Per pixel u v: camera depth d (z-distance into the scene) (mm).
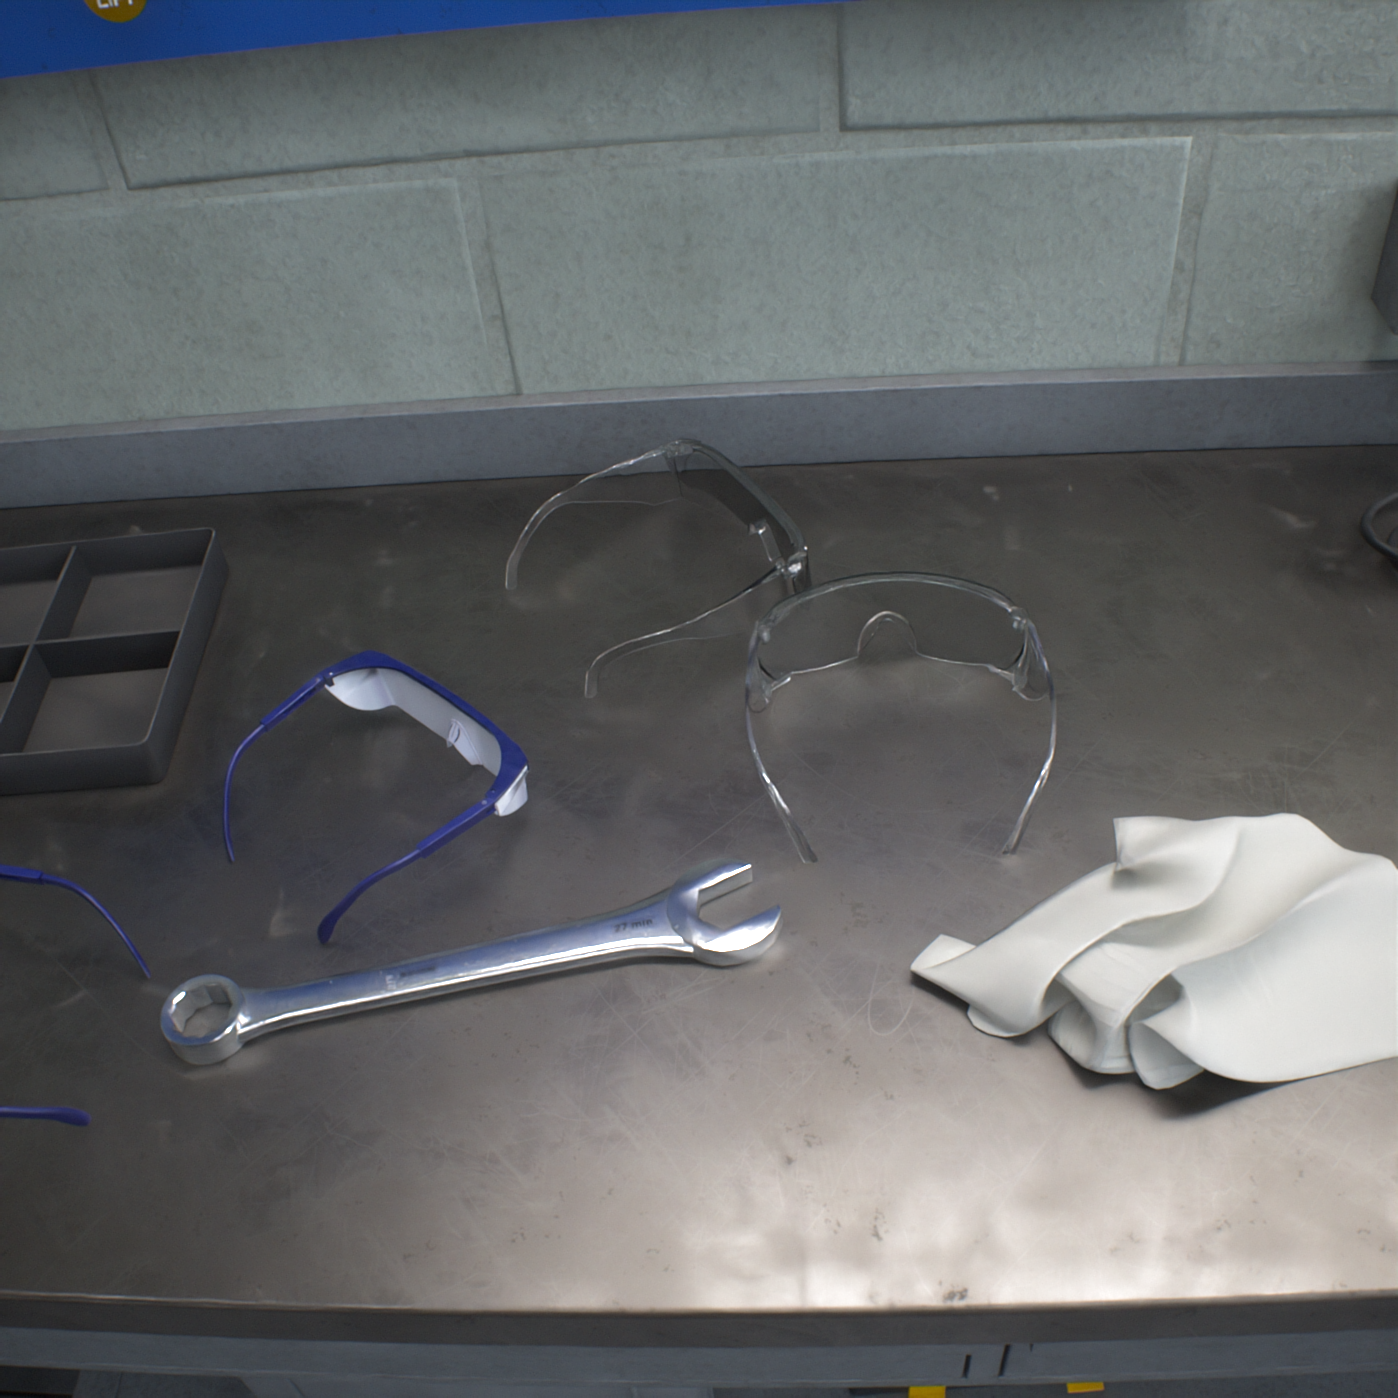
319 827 778
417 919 728
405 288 914
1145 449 962
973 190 854
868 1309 565
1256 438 952
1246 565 872
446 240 890
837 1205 599
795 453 976
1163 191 848
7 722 820
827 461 980
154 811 797
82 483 1011
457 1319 581
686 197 865
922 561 899
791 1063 651
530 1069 659
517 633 881
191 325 936
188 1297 589
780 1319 569
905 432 960
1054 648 833
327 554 955
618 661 855
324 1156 634
